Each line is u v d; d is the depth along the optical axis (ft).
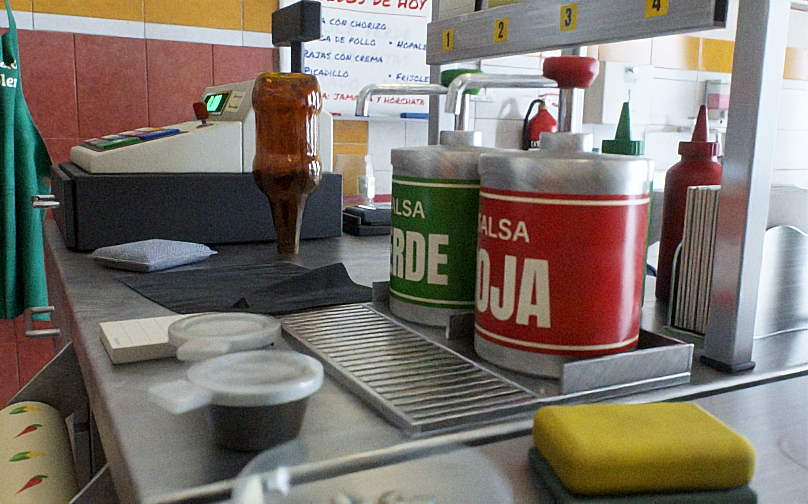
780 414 1.496
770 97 1.664
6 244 6.705
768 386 1.665
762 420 1.461
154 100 7.497
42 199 3.719
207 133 3.344
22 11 6.825
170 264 2.839
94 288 2.480
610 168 1.496
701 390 1.657
